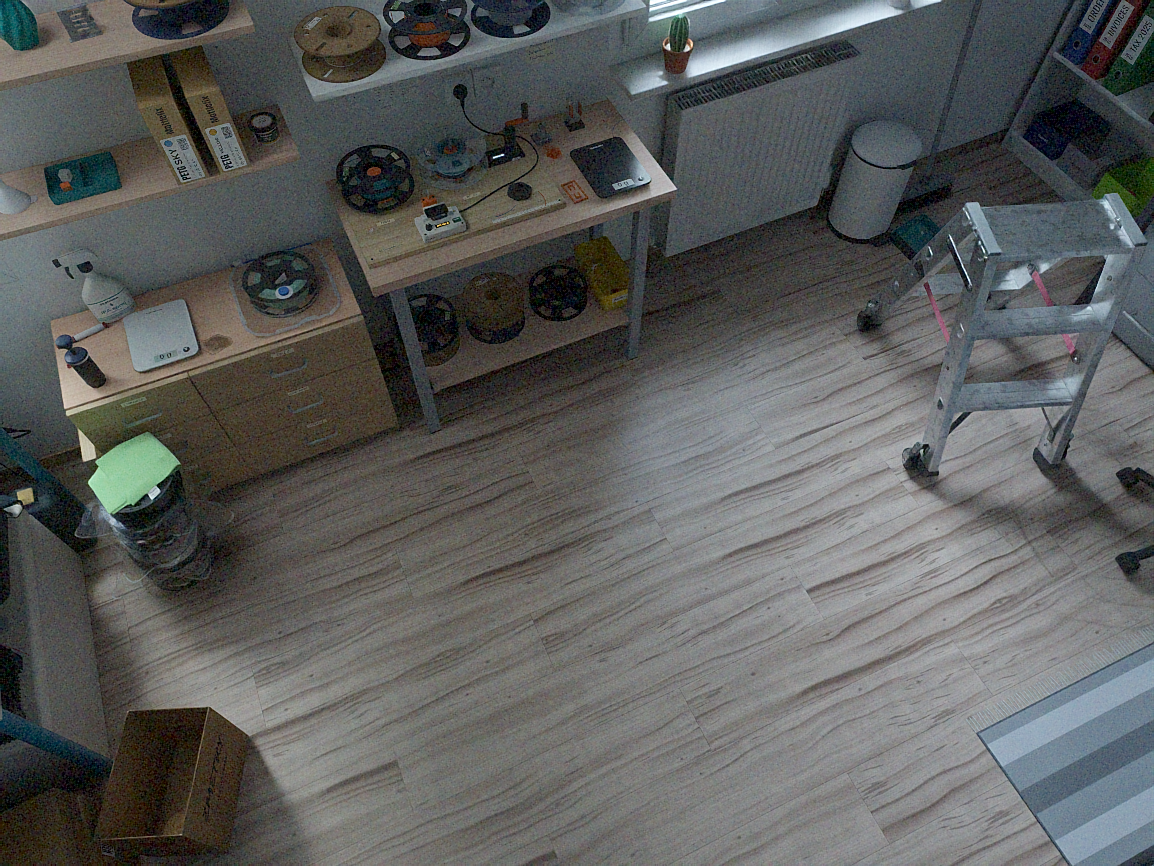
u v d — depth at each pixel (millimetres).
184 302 2411
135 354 2310
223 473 2673
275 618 2545
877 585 2590
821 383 3008
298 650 2491
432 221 2263
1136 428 2895
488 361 2768
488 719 2378
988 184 3561
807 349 3092
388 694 2419
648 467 2823
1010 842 2207
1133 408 2940
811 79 2770
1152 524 2699
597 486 2784
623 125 2545
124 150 2093
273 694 2422
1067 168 3444
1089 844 2199
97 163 2058
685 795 2268
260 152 2088
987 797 2264
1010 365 3045
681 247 3160
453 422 2927
